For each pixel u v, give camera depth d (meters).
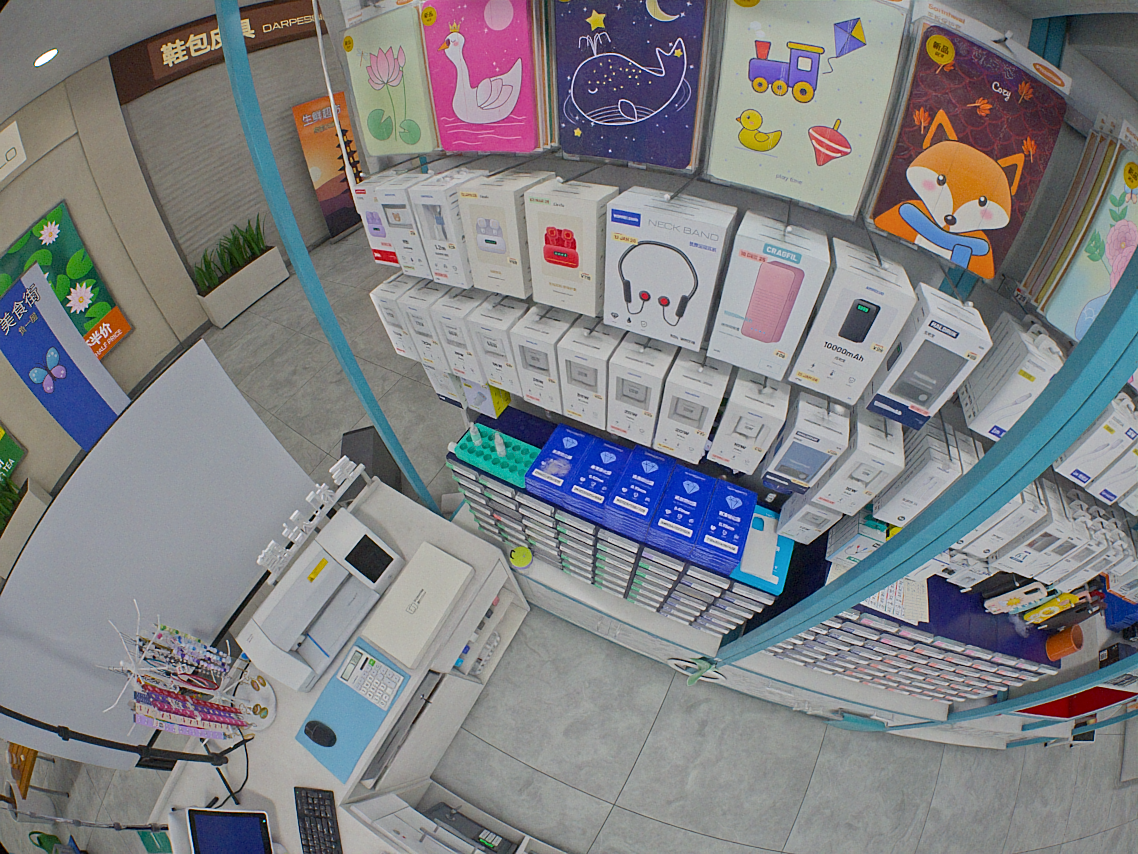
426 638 0.907
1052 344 0.285
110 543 0.528
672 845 1.058
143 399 0.577
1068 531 0.381
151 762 0.560
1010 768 0.885
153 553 0.658
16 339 1.091
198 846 0.289
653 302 0.534
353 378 0.831
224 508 0.870
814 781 1.171
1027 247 0.350
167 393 0.636
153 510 0.650
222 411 0.800
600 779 1.267
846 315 0.411
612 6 0.300
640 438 0.743
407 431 2.434
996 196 0.251
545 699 1.492
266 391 2.697
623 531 0.924
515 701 1.482
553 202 0.480
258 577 1.041
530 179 0.530
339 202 4.301
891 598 0.718
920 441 0.542
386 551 1.001
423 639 0.904
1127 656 0.301
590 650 1.637
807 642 0.959
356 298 3.514
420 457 2.306
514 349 0.709
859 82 0.258
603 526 0.947
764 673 1.102
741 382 0.595
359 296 3.535
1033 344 0.312
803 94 0.299
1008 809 0.719
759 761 1.272
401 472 2.235
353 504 1.179
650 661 1.600
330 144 3.735
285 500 1.084
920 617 0.677
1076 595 0.486
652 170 0.583
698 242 0.441
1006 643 0.584
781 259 0.403
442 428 2.450
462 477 1.189
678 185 0.604
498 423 1.151
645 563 1.020
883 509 0.610
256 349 3.074
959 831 0.769
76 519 0.431
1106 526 0.369
